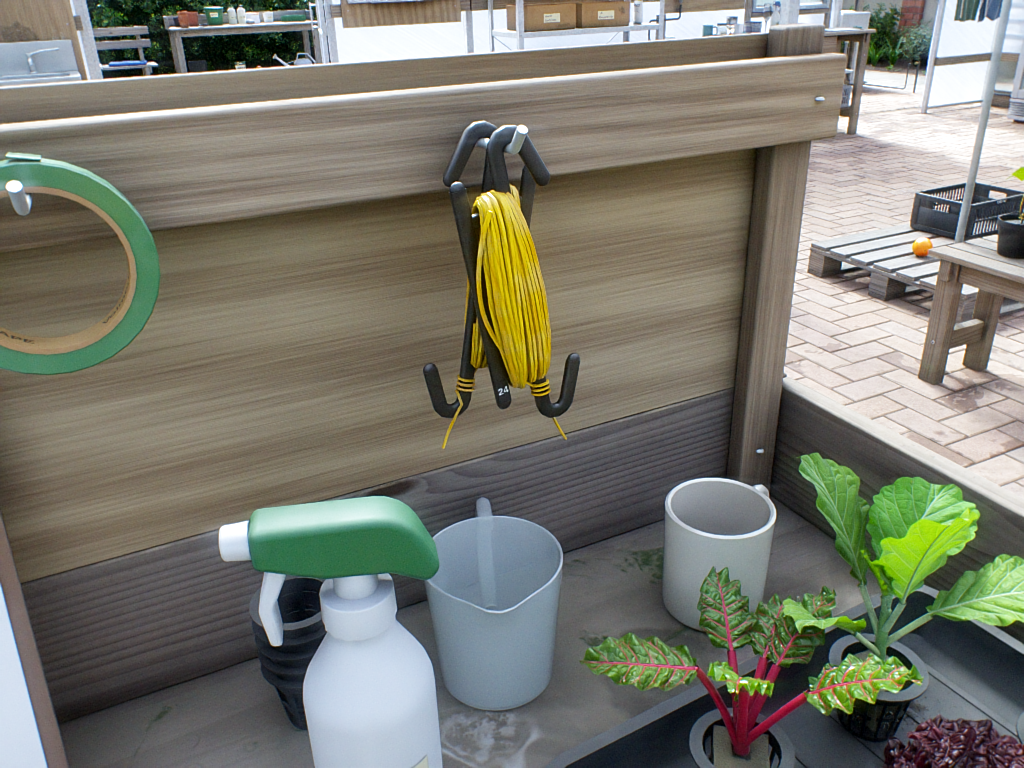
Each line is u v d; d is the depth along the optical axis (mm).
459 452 657
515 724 582
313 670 442
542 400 545
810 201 5111
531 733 574
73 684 584
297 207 491
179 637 608
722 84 590
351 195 502
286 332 559
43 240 439
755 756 495
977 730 449
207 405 553
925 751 433
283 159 477
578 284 648
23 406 503
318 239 545
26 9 4559
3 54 4577
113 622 581
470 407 646
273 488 597
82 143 430
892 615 526
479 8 5662
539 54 565
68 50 4701
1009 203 3861
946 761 437
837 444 727
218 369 547
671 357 719
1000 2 7722
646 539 766
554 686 612
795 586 703
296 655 543
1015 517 590
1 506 519
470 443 659
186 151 453
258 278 537
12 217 429
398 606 687
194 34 9761
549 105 537
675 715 539
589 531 752
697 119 591
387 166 505
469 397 563
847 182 5531
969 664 606
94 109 462
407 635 452
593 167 569
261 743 573
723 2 6460
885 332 3275
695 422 761
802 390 763
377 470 630
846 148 6542
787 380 783
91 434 527
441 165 520
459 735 575
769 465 797
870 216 4777
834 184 5494
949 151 6326
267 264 536
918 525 470
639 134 575
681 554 637
